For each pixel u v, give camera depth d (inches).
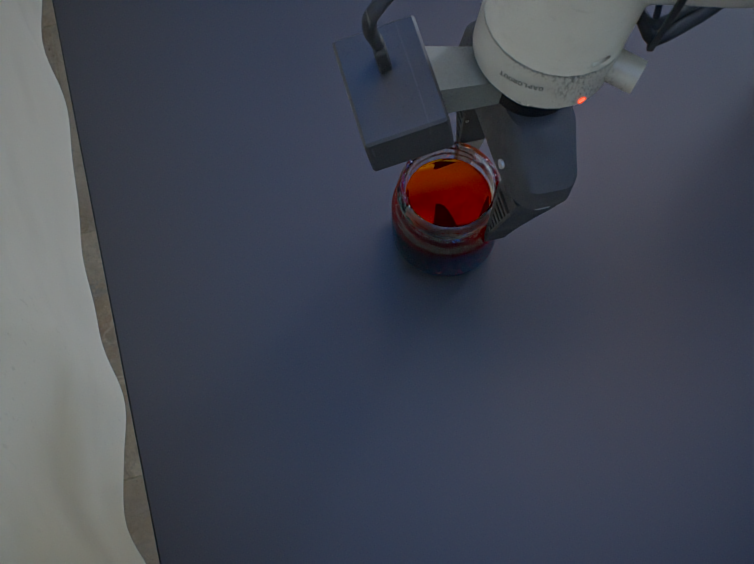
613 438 26.33
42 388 20.52
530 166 21.33
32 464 19.19
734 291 27.74
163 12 31.18
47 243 24.28
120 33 30.92
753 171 29.02
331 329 27.47
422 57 20.00
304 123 29.74
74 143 64.35
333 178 29.09
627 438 26.33
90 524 21.78
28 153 24.71
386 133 19.61
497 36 18.96
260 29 30.92
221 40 30.79
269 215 28.70
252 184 29.05
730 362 27.02
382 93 19.90
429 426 26.50
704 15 19.98
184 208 28.81
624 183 28.93
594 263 28.07
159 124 29.78
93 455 23.65
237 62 30.51
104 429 24.70
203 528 25.63
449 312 27.61
